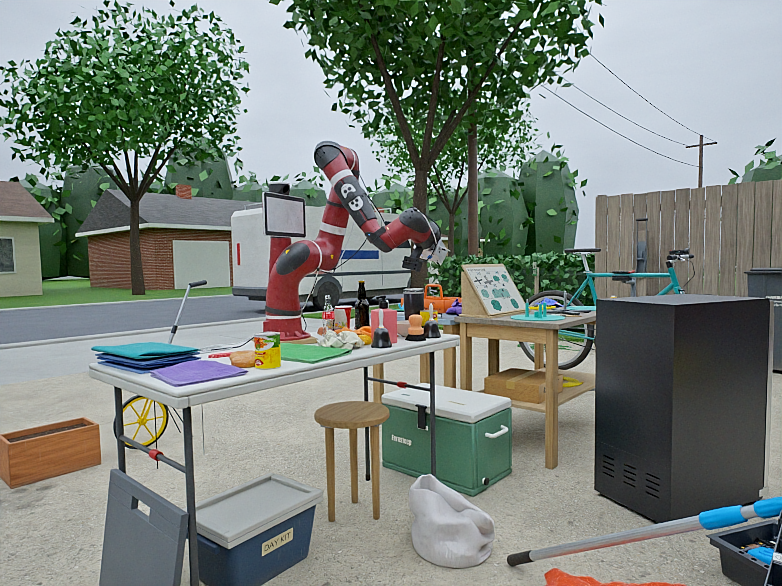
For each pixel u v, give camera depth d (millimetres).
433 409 2223
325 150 1912
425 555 1832
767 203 5186
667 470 1984
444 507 1885
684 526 1257
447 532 1816
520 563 1742
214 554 1636
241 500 1830
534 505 2233
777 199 5131
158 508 1447
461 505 1874
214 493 2404
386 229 1854
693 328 1976
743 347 2109
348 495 2360
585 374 3401
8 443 2487
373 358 1796
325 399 4041
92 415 3711
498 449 2467
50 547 1962
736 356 2093
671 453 1965
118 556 1583
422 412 2460
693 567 1767
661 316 1978
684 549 1877
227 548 1562
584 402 3833
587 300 7141
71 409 3878
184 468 1397
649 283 5958
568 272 7311
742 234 5340
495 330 2789
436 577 1735
